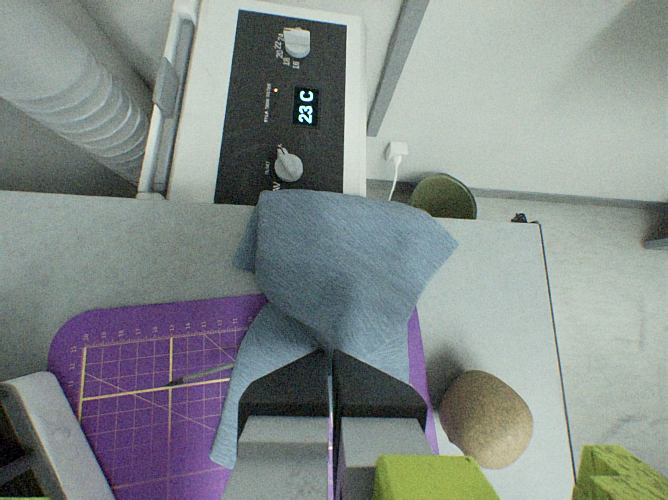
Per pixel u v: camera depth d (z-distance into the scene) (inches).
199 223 6.45
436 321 6.70
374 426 2.47
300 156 13.94
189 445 5.41
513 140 31.74
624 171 38.54
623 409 43.67
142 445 5.32
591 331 45.81
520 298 7.11
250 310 6.09
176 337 5.79
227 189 13.09
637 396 44.44
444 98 25.36
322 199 6.94
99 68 13.72
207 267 6.27
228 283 6.25
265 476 2.04
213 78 14.28
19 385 4.66
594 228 50.22
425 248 7.01
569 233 49.30
